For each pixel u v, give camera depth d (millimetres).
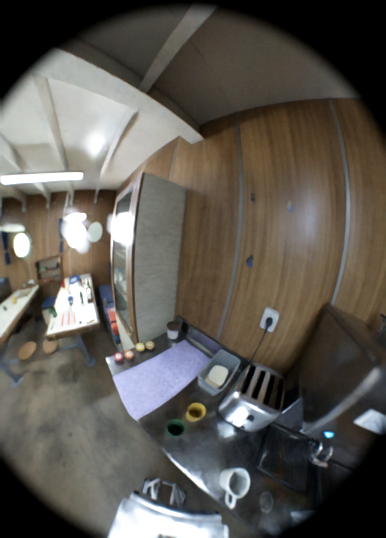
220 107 253
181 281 845
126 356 562
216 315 679
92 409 523
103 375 1011
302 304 314
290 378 269
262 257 457
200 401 401
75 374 764
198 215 674
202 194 625
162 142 728
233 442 176
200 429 259
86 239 1830
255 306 507
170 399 403
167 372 551
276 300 423
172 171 760
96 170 937
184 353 701
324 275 213
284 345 378
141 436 494
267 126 189
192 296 792
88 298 1164
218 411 332
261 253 458
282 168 253
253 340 518
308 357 209
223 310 643
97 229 1920
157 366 576
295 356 317
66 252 1491
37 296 958
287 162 219
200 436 227
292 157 186
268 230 411
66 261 1534
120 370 481
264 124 193
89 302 1172
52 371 536
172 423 266
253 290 510
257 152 310
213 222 614
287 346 364
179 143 646
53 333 515
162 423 276
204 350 738
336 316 116
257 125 223
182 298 859
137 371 510
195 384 499
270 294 445
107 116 234
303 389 141
